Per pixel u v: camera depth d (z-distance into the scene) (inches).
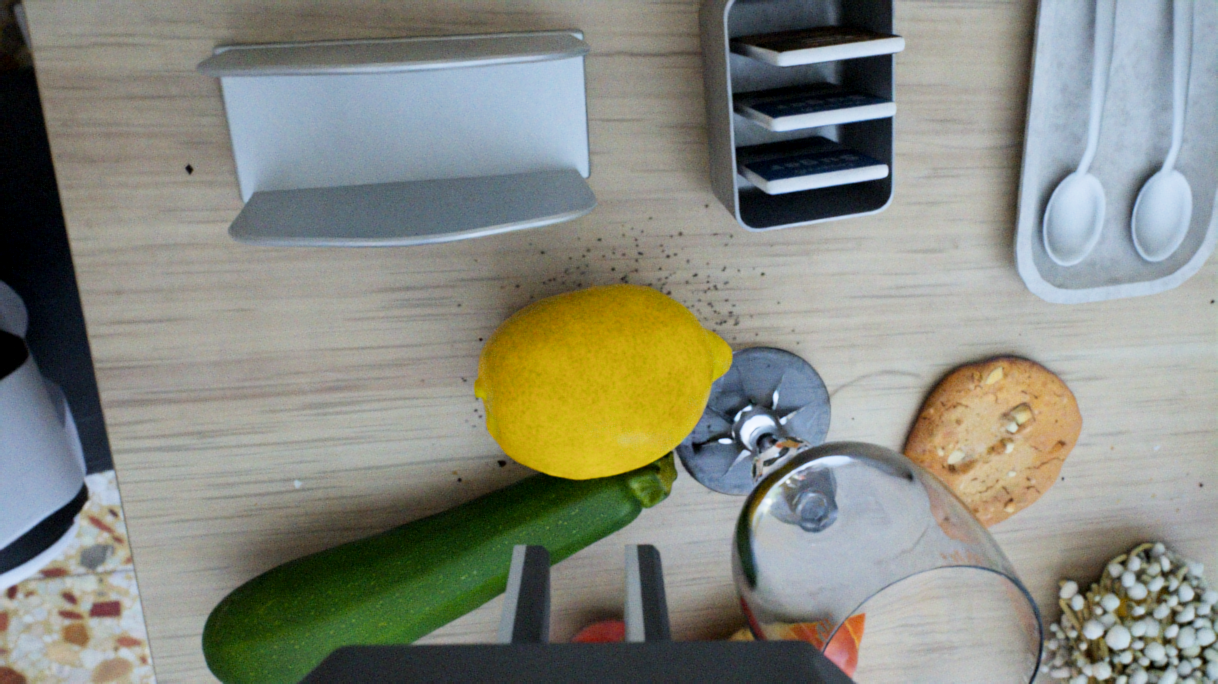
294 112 13.73
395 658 7.19
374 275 14.99
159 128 13.64
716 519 17.87
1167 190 17.01
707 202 15.64
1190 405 19.12
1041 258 16.98
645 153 15.15
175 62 13.38
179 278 14.43
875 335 17.14
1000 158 16.38
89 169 13.65
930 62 15.53
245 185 13.96
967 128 16.07
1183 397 19.02
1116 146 16.61
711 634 18.81
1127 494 19.63
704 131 15.21
